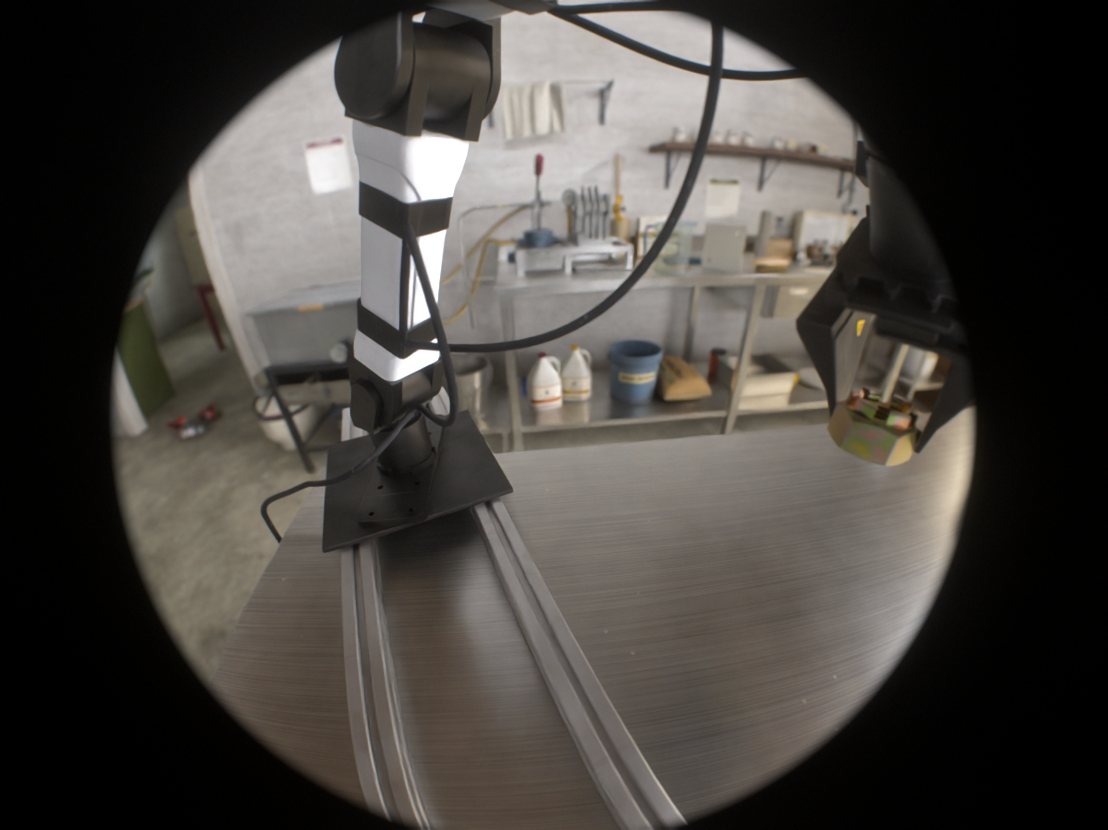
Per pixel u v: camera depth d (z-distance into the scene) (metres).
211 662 1.006
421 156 0.220
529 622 0.281
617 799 0.179
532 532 0.397
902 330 0.149
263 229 1.760
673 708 0.245
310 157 1.617
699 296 2.052
